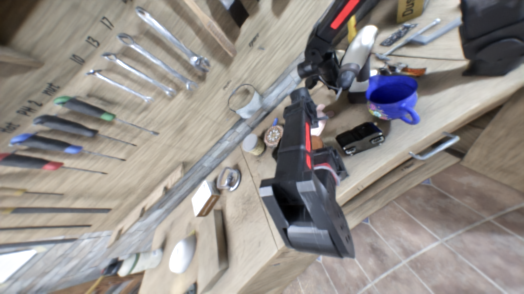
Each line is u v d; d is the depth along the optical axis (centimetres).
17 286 89.6
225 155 96.3
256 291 76.1
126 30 48.0
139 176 76.2
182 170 76.9
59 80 49.6
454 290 84.8
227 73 64.3
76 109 50.1
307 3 63.0
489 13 33.8
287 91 87.5
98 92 53.4
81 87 51.6
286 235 21.6
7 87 47.9
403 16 63.7
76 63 48.7
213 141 81.6
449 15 56.6
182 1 48.8
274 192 23.5
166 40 51.8
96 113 52.0
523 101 51.5
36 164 55.0
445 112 44.1
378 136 43.3
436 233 92.6
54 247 85.1
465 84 45.1
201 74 60.7
